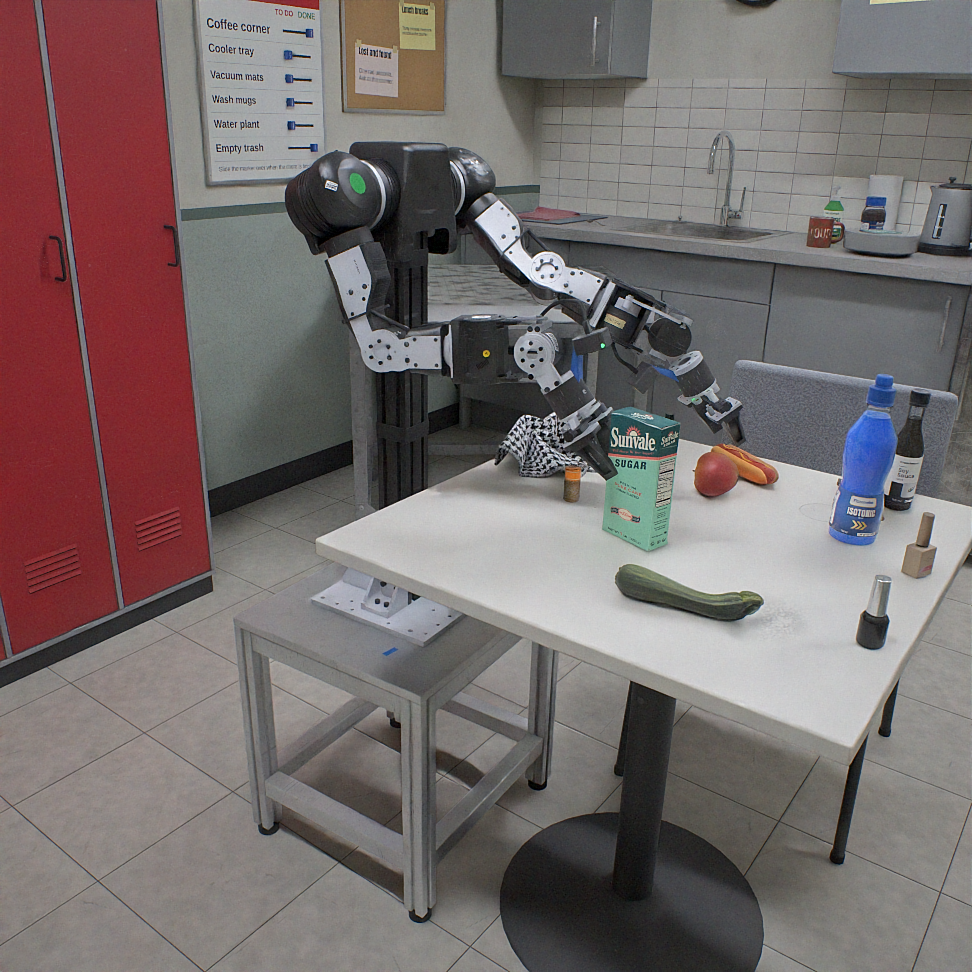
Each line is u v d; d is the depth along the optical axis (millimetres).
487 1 3567
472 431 3998
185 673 2216
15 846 1671
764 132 3424
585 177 3930
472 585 1116
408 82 3313
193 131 2669
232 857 1664
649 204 3789
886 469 1202
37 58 1836
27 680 2169
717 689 919
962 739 2031
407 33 3247
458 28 3473
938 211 2909
